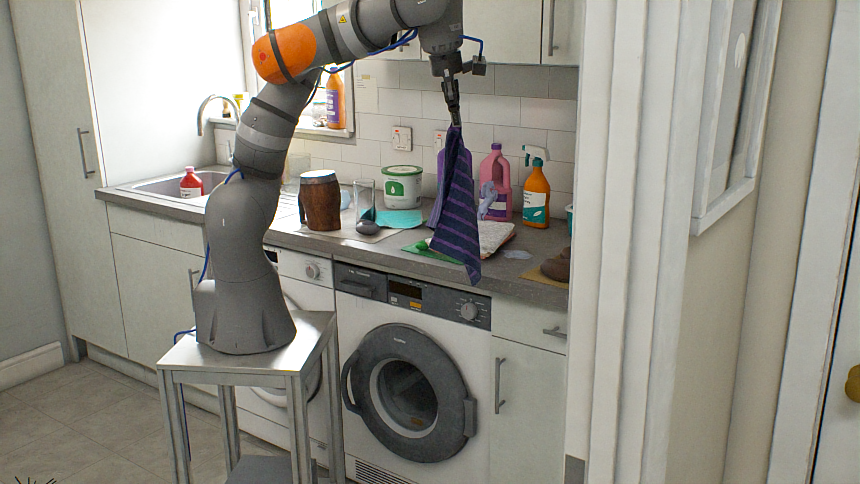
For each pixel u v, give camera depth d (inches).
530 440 80.68
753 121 41.63
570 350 36.58
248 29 130.41
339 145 116.29
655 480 37.03
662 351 34.49
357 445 99.37
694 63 30.89
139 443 112.36
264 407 109.31
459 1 63.91
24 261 128.75
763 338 50.75
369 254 85.33
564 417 38.10
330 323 84.99
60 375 133.65
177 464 78.79
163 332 117.83
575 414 37.38
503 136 98.85
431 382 86.09
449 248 70.19
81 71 112.46
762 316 50.41
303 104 73.67
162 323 117.32
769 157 47.59
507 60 81.55
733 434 53.76
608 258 33.65
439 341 86.21
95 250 123.50
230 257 74.16
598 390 35.73
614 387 35.18
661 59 30.47
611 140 32.14
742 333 51.50
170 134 125.70
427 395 105.15
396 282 87.51
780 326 49.89
